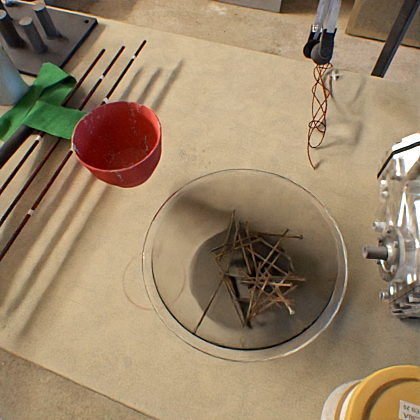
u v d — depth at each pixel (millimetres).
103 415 1087
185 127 675
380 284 525
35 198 621
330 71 722
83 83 741
